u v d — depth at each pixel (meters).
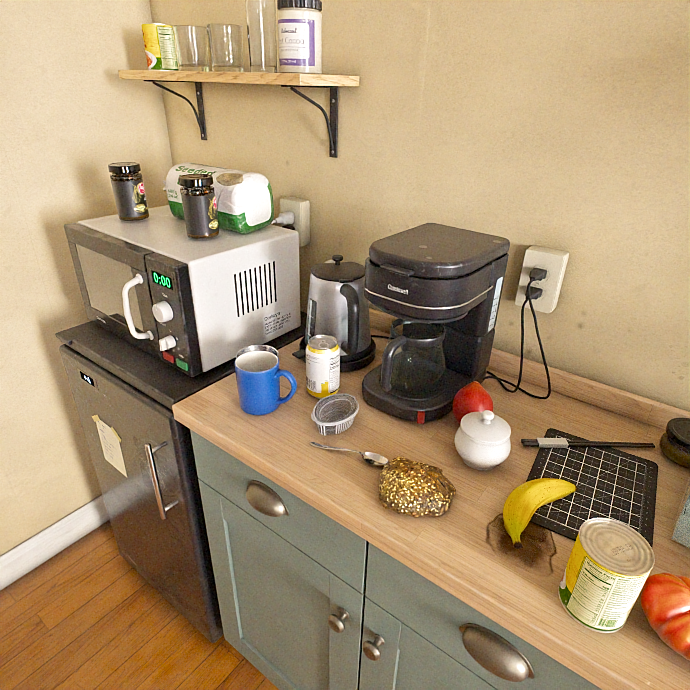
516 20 0.830
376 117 1.054
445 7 0.890
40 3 1.147
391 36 0.969
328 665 0.988
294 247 1.128
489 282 0.862
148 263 0.950
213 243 1.022
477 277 0.798
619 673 0.516
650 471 0.786
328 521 0.776
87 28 1.240
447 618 0.684
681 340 0.857
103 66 1.296
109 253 1.037
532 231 0.943
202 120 1.377
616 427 0.892
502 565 0.629
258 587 1.055
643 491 0.747
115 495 1.376
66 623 1.419
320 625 0.944
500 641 0.629
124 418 1.119
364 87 1.045
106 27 1.273
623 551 0.534
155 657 1.342
